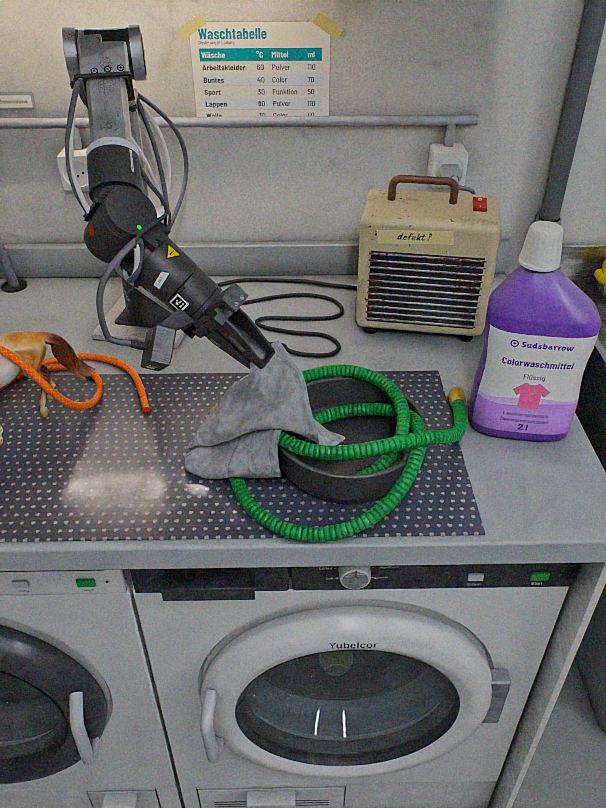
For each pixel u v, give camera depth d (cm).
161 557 79.8
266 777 130.0
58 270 127.1
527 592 97.1
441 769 129.2
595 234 126.7
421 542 79.5
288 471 83.5
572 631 97.0
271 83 110.0
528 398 88.5
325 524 81.2
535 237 78.3
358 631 95.3
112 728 118.1
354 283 126.3
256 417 82.4
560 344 83.1
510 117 113.9
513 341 84.0
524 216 124.4
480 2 103.7
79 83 80.5
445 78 110.1
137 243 73.3
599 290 128.1
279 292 123.8
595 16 101.1
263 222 124.2
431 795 136.2
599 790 144.4
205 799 135.2
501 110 113.2
